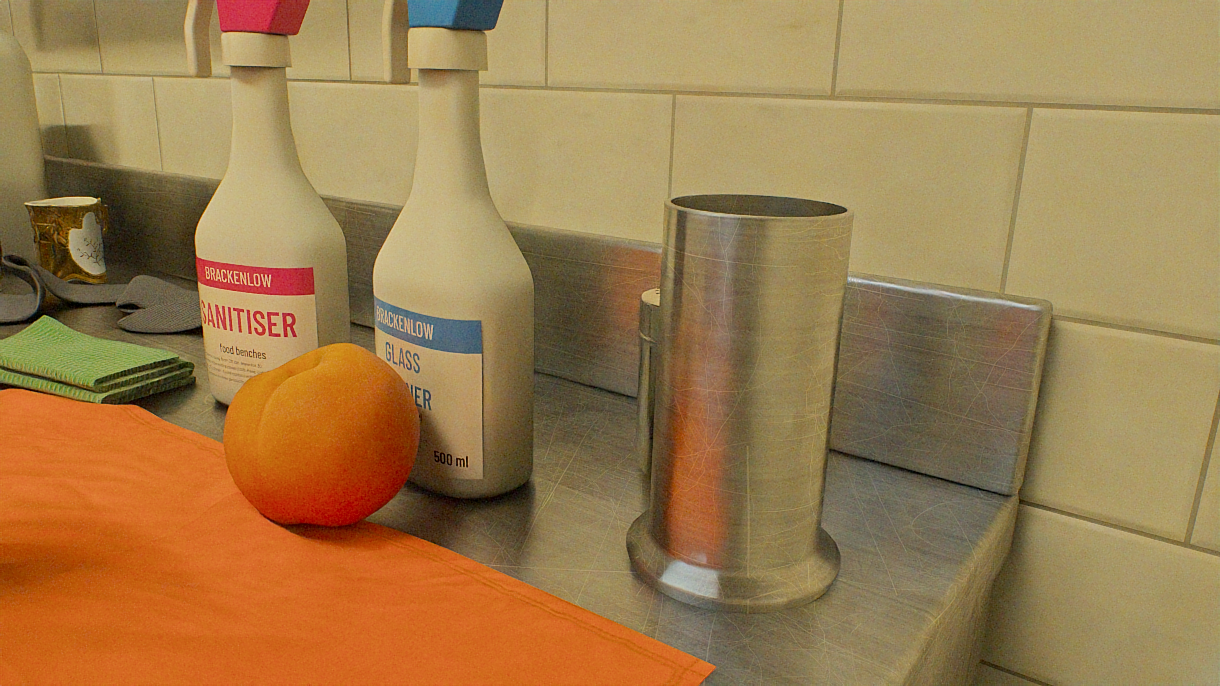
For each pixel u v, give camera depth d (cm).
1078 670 46.3
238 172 49.7
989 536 40.6
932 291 44.4
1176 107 38.8
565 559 37.2
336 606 32.9
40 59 99.0
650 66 53.7
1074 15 40.3
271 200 48.9
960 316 43.7
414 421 38.4
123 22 87.3
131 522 38.8
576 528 39.8
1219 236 38.8
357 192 72.0
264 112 48.7
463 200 39.9
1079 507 44.6
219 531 36.9
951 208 45.2
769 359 31.7
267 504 36.4
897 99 45.7
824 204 35.4
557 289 58.6
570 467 46.2
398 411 37.2
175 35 82.5
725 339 31.8
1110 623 44.9
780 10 48.3
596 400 56.3
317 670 29.5
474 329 39.4
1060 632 46.5
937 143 45.0
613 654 30.9
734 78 50.7
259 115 48.7
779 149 50.0
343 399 35.5
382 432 36.3
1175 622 43.1
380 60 67.2
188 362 57.1
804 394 32.6
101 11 89.3
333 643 31.0
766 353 31.7
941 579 36.6
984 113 43.4
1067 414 44.0
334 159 72.8
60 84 97.5
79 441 47.2
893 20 44.9
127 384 53.0
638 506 42.2
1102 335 42.4
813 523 35.0
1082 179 41.5
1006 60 42.3
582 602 34.1
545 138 59.6
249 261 49.1
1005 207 43.7
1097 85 40.3
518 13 58.7
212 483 42.5
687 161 53.6
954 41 43.5
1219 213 38.7
